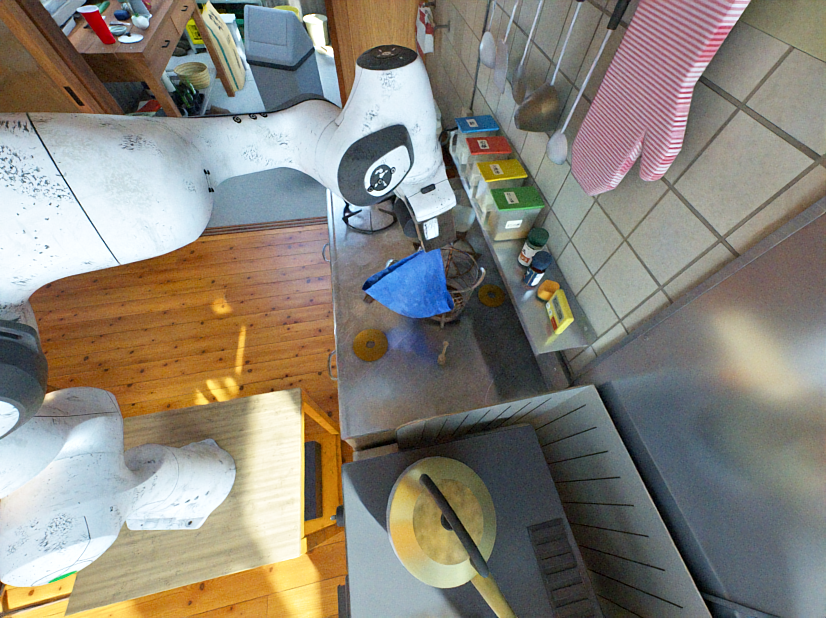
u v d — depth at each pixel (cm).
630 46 39.6
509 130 82.0
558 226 67.2
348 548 59.4
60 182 19.8
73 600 61.2
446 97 129.6
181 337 167.8
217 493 68.4
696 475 44.1
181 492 58.7
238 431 78.2
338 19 134.6
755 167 32.8
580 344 62.5
